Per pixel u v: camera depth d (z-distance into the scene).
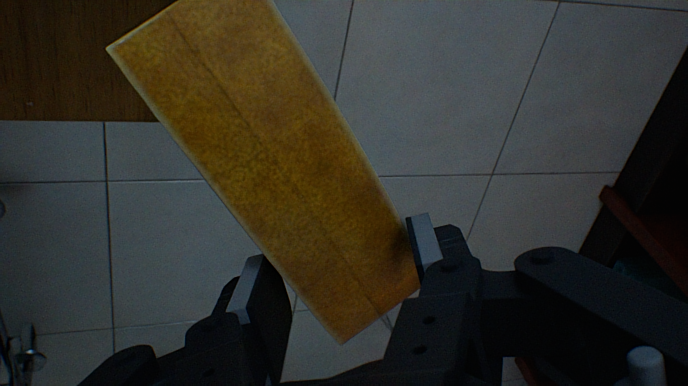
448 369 0.095
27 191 1.284
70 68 0.372
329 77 1.308
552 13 1.360
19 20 0.349
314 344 1.835
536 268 0.131
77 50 0.367
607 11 1.395
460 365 0.103
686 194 1.670
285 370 1.872
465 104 1.446
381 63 1.321
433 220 1.652
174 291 1.559
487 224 1.718
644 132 1.648
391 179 1.525
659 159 1.587
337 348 1.876
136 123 1.256
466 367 0.120
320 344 1.842
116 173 1.313
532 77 1.451
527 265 0.133
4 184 1.261
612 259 1.760
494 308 0.135
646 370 0.096
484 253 1.790
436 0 1.267
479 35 1.344
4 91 0.370
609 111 1.581
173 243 1.466
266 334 0.159
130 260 1.462
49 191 1.297
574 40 1.419
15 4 0.343
